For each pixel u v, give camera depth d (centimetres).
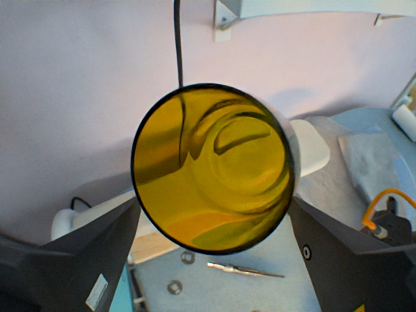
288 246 39.9
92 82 28.3
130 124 37.8
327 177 47.3
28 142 30.6
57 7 18.7
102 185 48.6
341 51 43.4
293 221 11.7
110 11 21.9
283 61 39.8
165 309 33.7
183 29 27.7
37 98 25.9
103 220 9.3
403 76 67.0
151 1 23.0
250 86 42.2
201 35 29.5
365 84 59.9
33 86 24.4
